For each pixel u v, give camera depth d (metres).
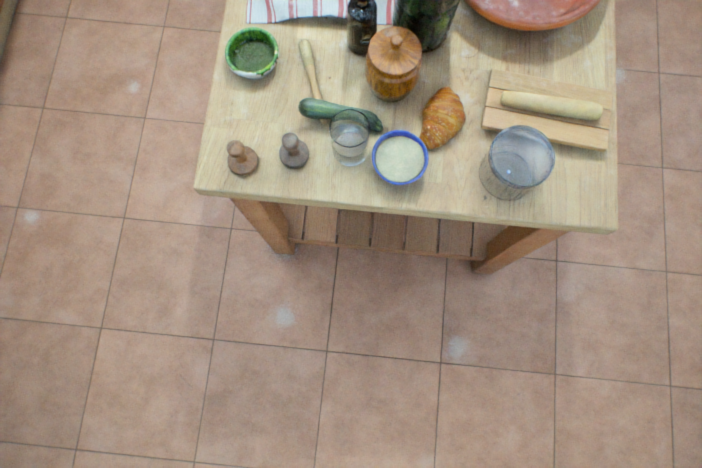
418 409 1.682
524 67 1.028
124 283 1.766
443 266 1.789
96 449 1.647
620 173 1.871
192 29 1.990
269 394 1.689
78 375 1.697
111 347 1.718
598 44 1.041
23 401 1.677
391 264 1.789
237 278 1.773
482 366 1.716
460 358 1.719
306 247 1.800
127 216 1.820
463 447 1.657
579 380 1.706
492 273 1.756
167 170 1.859
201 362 1.710
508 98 0.956
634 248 1.808
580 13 0.966
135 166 1.863
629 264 1.795
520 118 0.971
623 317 1.755
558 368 1.715
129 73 1.944
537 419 1.678
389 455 1.650
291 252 1.746
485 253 1.596
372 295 1.764
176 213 1.824
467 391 1.696
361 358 1.716
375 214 1.621
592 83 1.022
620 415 1.683
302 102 0.951
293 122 0.998
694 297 1.772
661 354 1.728
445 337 1.734
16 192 1.836
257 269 1.781
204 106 1.917
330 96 1.011
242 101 1.007
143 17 1.998
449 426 1.671
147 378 1.697
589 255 1.801
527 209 0.962
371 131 0.995
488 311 1.755
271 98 1.009
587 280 1.782
